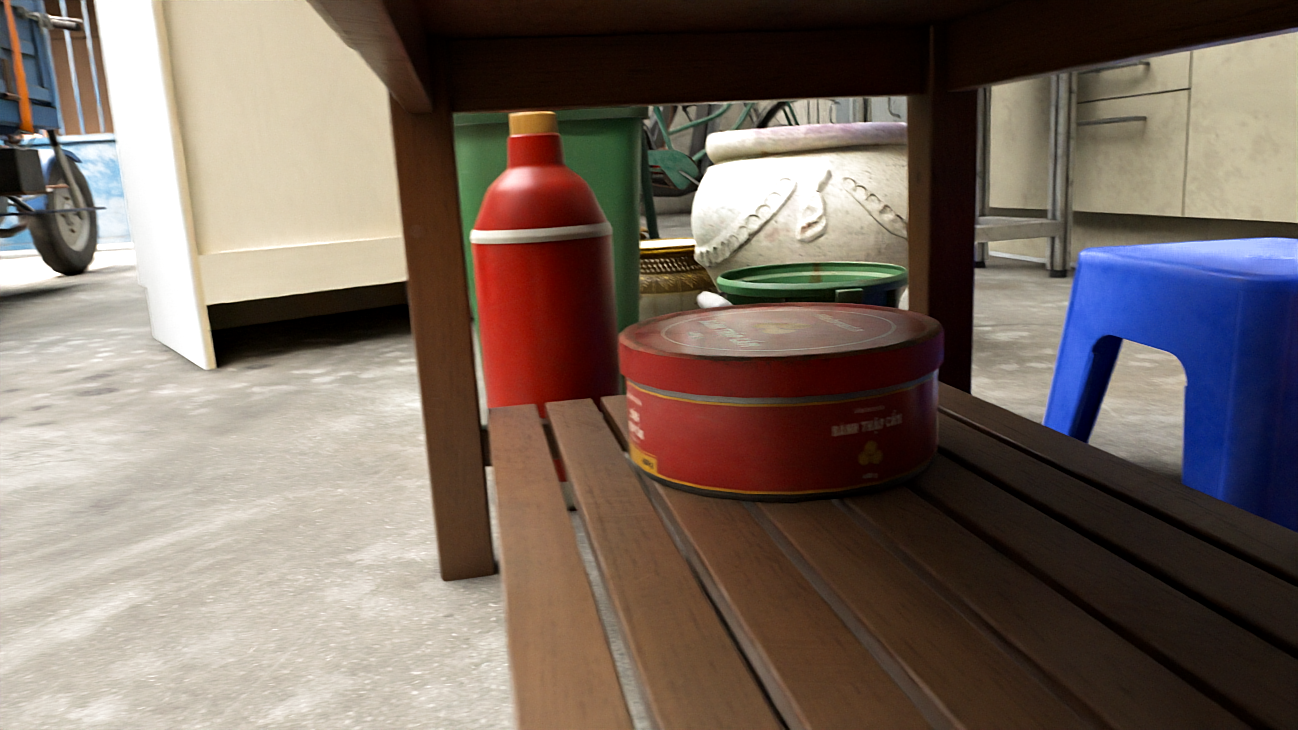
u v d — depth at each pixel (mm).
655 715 288
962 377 738
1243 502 598
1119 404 1061
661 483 502
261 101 1600
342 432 1128
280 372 1532
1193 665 296
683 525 442
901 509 445
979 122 2342
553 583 385
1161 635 316
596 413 659
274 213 1639
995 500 450
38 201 3743
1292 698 274
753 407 455
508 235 767
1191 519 412
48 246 3825
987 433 569
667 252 1561
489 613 632
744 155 1328
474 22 562
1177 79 1850
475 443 669
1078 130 2180
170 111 1502
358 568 719
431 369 652
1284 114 1605
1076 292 803
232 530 815
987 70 626
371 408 1244
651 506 469
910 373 466
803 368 444
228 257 1589
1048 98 2285
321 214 1691
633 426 521
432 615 634
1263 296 587
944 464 507
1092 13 516
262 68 1593
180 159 1521
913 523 427
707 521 444
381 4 248
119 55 1777
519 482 517
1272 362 586
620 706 293
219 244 1588
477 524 683
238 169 1591
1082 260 795
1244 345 597
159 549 779
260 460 1027
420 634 607
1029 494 456
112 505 900
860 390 452
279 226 1647
